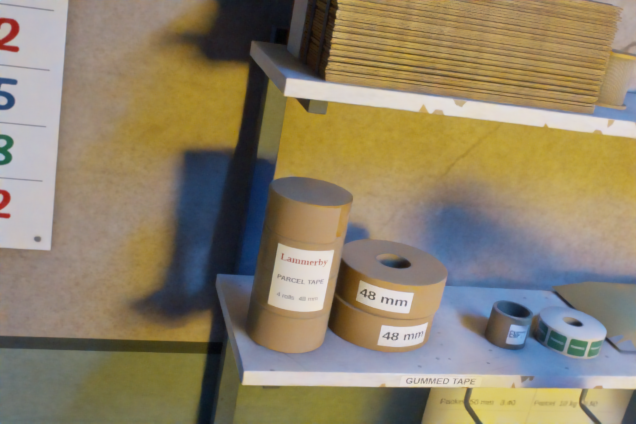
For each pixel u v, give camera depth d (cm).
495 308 107.2
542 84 90.7
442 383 98.1
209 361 125.3
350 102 84.9
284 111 107.2
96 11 102.0
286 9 107.6
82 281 115.3
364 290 99.0
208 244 117.8
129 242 114.8
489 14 87.6
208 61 107.8
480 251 129.5
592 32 90.1
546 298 125.5
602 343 109.1
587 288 125.0
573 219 131.5
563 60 90.2
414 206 123.5
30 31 99.9
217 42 107.1
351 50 83.9
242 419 130.9
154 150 110.6
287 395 131.2
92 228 112.7
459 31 85.9
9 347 116.5
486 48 87.2
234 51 108.1
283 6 107.4
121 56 104.8
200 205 115.2
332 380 94.1
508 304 110.1
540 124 91.3
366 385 95.6
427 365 99.1
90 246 113.6
